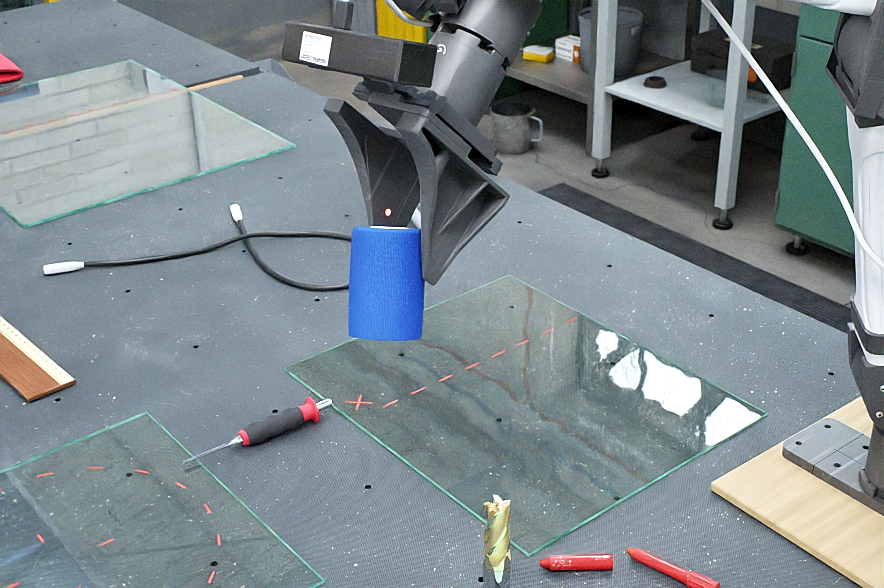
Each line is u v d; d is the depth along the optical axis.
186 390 1.176
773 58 3.425
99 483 1.051
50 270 1.387
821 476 1.020
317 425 1.121
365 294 0.812
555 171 3.763
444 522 0.996
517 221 1.497
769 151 3.873
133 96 1.924
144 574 0.948
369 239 0.810
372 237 0.809
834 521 0.974
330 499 1.025
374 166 0.840
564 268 1.385
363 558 0.959
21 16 2.341
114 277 1.386
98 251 1.445
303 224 1.499
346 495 1.030
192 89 1.954
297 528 0.993
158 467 1.069
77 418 1.138
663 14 4.082
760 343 1.233
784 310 1.291
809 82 2.975
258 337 1.262
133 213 1.537
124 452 1.090
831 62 0.881
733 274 3.131
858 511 0.984
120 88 1.961
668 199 3.566
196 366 1.215
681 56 4.078
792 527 0.968
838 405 1.134
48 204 1.567
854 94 0.818
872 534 0.959
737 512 1.000
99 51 2.135
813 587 0.922
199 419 1.133
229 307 1.319
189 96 1.920
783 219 3.174
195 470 1.064
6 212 1.546
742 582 0.928
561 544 0.969
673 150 3.895
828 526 0.969
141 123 1.818
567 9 4.437
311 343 1.249
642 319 1.280
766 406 1.134
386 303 0.809
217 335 1.268
